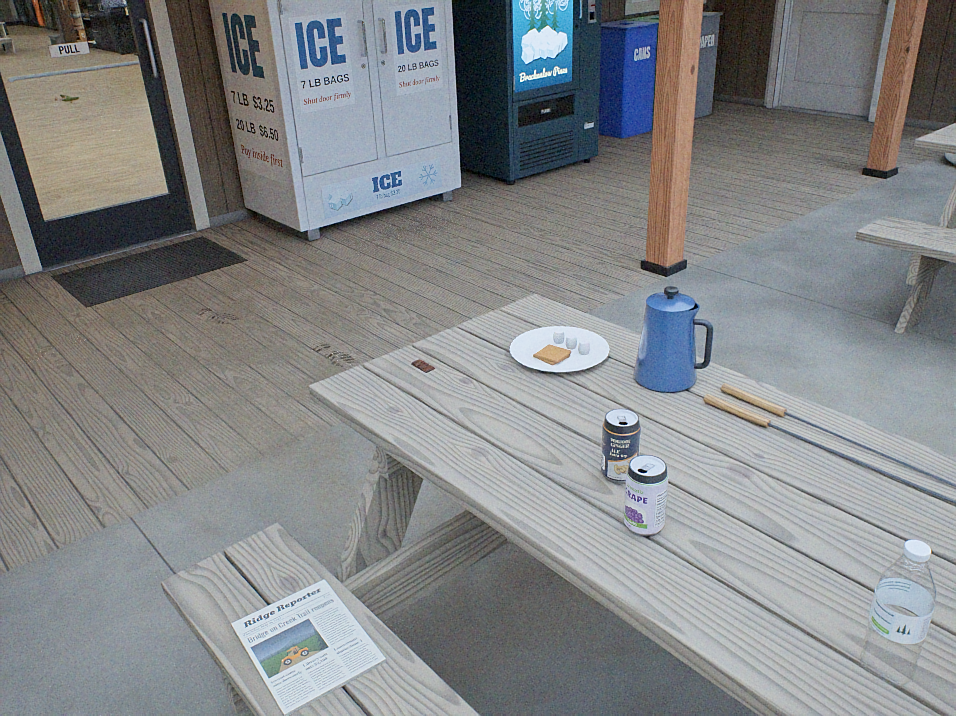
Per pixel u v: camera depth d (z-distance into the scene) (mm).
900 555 1262
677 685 1965
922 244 3267
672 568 1257
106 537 2542
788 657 1098
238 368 3505
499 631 2139
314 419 3111
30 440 3061
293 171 4668
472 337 1994
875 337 3520
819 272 4179
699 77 7330
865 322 3652
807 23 7376
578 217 5115
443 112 5232
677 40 3715
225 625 1606
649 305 1681
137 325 3941
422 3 4870
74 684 2041
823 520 1342
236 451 2939
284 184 4785
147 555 2460
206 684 2025
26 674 2076
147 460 2911
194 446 2979
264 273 4482
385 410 1707
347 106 4762
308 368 3479
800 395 3123
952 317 3661
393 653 1527
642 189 5591
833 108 7438
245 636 1568
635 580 1238
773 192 5410
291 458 2885
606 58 6756
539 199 5483
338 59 4627
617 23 6799
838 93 7359
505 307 2143
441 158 5342
